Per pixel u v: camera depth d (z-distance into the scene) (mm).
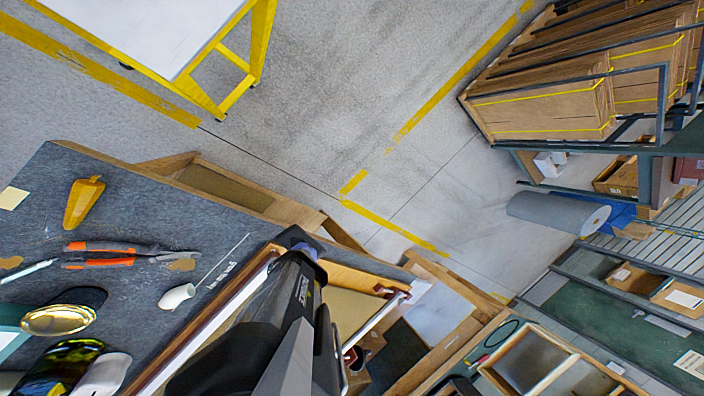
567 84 1029
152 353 507
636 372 2518
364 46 1148
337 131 1295
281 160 1248
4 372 400
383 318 2119
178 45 302
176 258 430
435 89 1413
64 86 827
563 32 1195
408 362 2145
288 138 1209
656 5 932
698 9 828
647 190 1376
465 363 1323
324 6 1012
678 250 2820
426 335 3038
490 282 3053
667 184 1312
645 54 941
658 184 1269
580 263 3397
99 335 441
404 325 2393
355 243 1013
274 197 1166
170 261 428
